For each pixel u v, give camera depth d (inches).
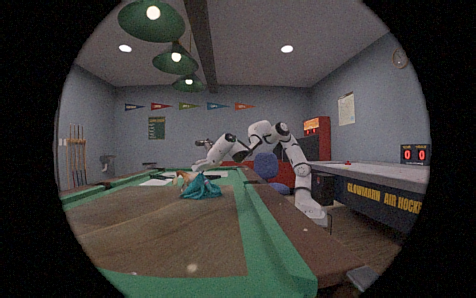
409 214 34.64
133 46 94.32
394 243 56.65
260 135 41.98
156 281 12.48
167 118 161.57
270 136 46.55
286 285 12.39
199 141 37.48
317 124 142.08
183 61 49.93
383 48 81.29
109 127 149.45
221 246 18.54
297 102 174.25
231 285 12.60
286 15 74.83
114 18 66.34
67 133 98.26
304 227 19.70
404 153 71.25
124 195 38.33
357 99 108.24
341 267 11.96
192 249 17.79
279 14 74.37
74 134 104.79
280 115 172.38
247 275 13.78
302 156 45.05
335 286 14.04
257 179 51.79
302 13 72.73
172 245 18.39
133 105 158.21
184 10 70.15
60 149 91.00
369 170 69.36
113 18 66.08
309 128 156.45
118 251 16.06
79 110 109.97
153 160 160.00
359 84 105.23
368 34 81.82
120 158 156.74
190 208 31.06
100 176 135.39
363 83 101.51
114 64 113.02
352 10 65.61
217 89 166.41
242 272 14.18
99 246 16.25
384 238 62.70
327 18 74.45
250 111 169.43
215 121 166.01
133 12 27.41
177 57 45.46
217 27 83.97
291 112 173.54
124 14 25.63
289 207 26.92
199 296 11.29
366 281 9.58
